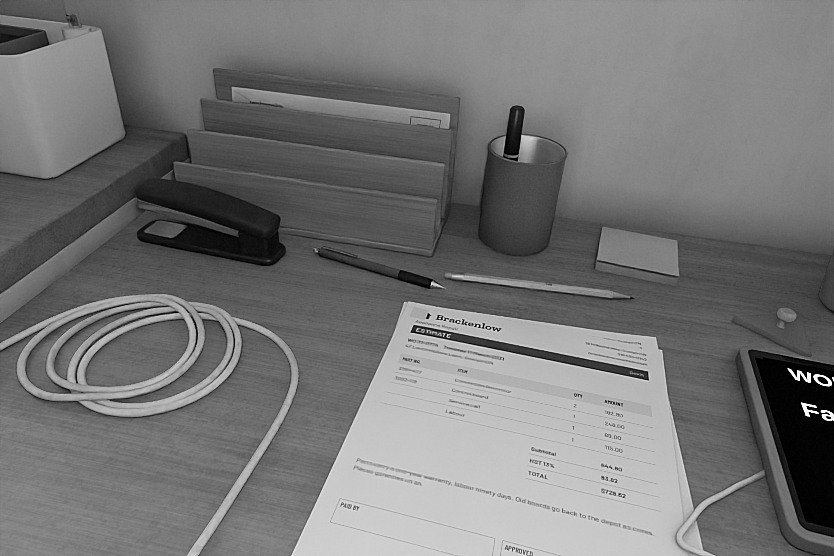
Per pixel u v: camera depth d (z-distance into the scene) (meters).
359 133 0.636
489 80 0.638
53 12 0.703
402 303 0.550
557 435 0.429
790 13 0.553
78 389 0.434
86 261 0.581
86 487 0.379
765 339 0.534
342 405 0.445
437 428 0.429
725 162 0.632
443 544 0.357
